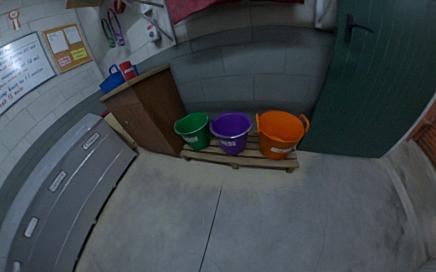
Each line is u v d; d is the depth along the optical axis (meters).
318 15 0.276
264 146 0.709
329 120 0.558
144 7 0.397
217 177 0.848
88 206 0.467
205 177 0.864
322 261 0.226
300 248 0.340
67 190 0.324
